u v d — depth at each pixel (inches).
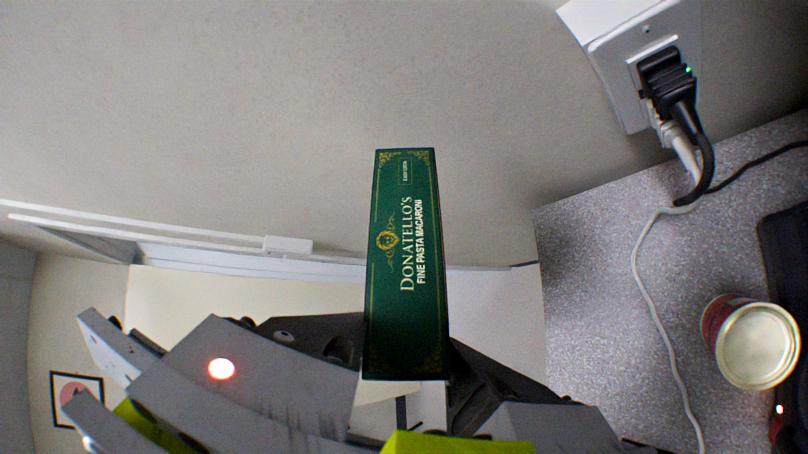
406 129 9.04
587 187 13.93
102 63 3.45
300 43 5.11
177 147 8.06
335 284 66.38
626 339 9.53
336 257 31.77
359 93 7.13
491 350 54.66
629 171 11.51
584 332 11.57
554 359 12.70
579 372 11.22
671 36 2.63
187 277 44.97
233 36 4.42
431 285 4.46
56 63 2.58
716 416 4.68
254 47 4.91
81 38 2.51
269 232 20.76
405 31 5.09
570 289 12.79
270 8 3.99
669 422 6.40
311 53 5.47
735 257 5.61
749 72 3.22
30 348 19.62
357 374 2.21
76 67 3.07
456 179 13.12
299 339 2.59
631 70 3.71
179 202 13.13
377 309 4.30
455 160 11.27
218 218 16.57
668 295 8.16
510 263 47.34
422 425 68.32
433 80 6.73
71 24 2.06
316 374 2.03
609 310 10.64
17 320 17.68
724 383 4.89
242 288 52.15
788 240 3.19
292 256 24.10
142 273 38.60
